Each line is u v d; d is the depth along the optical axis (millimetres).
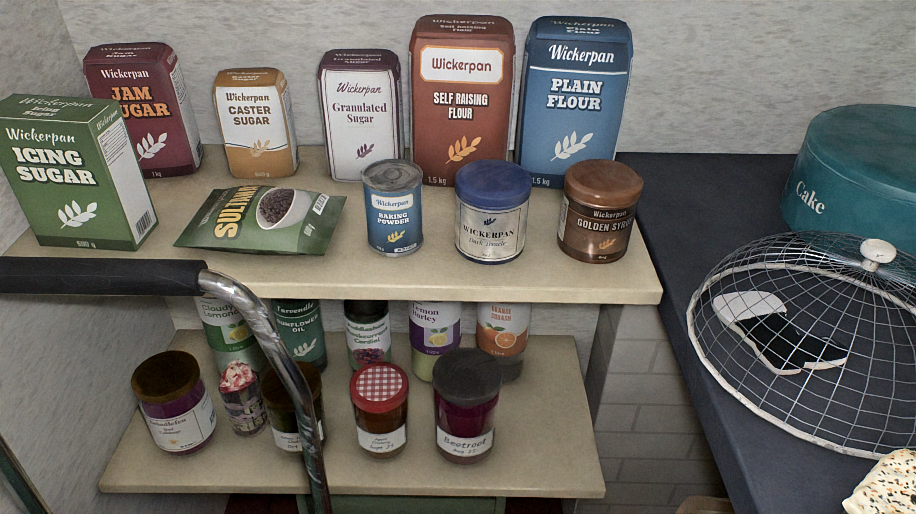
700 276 660
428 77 708
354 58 720
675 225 734
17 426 709
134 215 669
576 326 1089
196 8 769
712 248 700
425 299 651
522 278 653
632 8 764
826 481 472
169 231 709
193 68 814
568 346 1076
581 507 1240
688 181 815
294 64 809
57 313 773
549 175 782
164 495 1073
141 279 461
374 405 813
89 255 672
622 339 957
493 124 739
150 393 812
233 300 474
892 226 629
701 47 793
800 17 770
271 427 934
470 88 712
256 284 641
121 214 648
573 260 678
